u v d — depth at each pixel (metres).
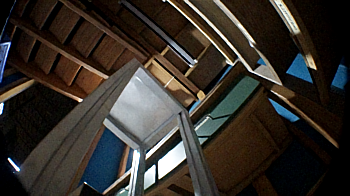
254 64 1.171
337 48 0.407
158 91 0.663
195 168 0.383
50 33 1.252
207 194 0.281
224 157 0.662
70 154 0.116
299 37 0.369
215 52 2.211
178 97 2.353
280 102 0.499
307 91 0.593
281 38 0.754
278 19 0.721
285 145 0.661
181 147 0.715
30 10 2.411
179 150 0.710
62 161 0.102
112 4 1.918
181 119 0.651
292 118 0.890
